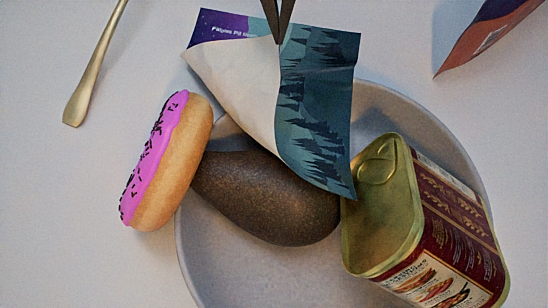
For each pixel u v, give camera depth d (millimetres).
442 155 384
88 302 381
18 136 424
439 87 441
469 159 369
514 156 421
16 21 460
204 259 365
